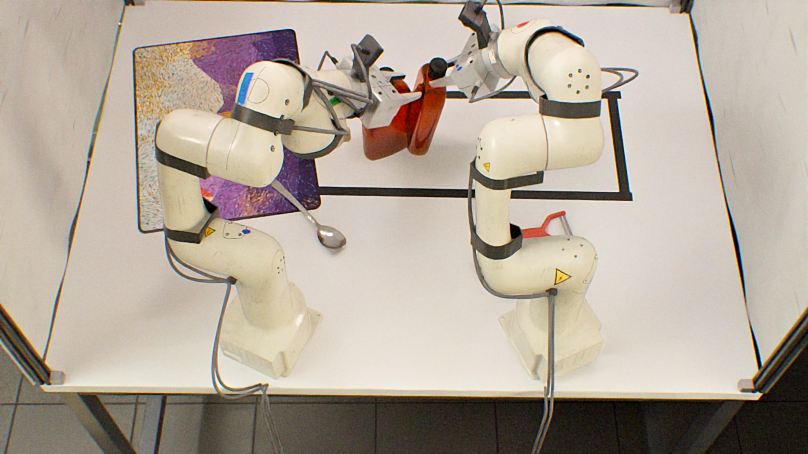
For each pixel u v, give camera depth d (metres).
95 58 1.859
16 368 2.473
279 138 1.282
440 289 1.686
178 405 2.425
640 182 1.812
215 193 1.784
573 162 1.314
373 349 1.624
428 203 1.781
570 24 2.024
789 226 1.496
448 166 1.826
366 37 1.487
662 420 2.420
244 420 2.407
